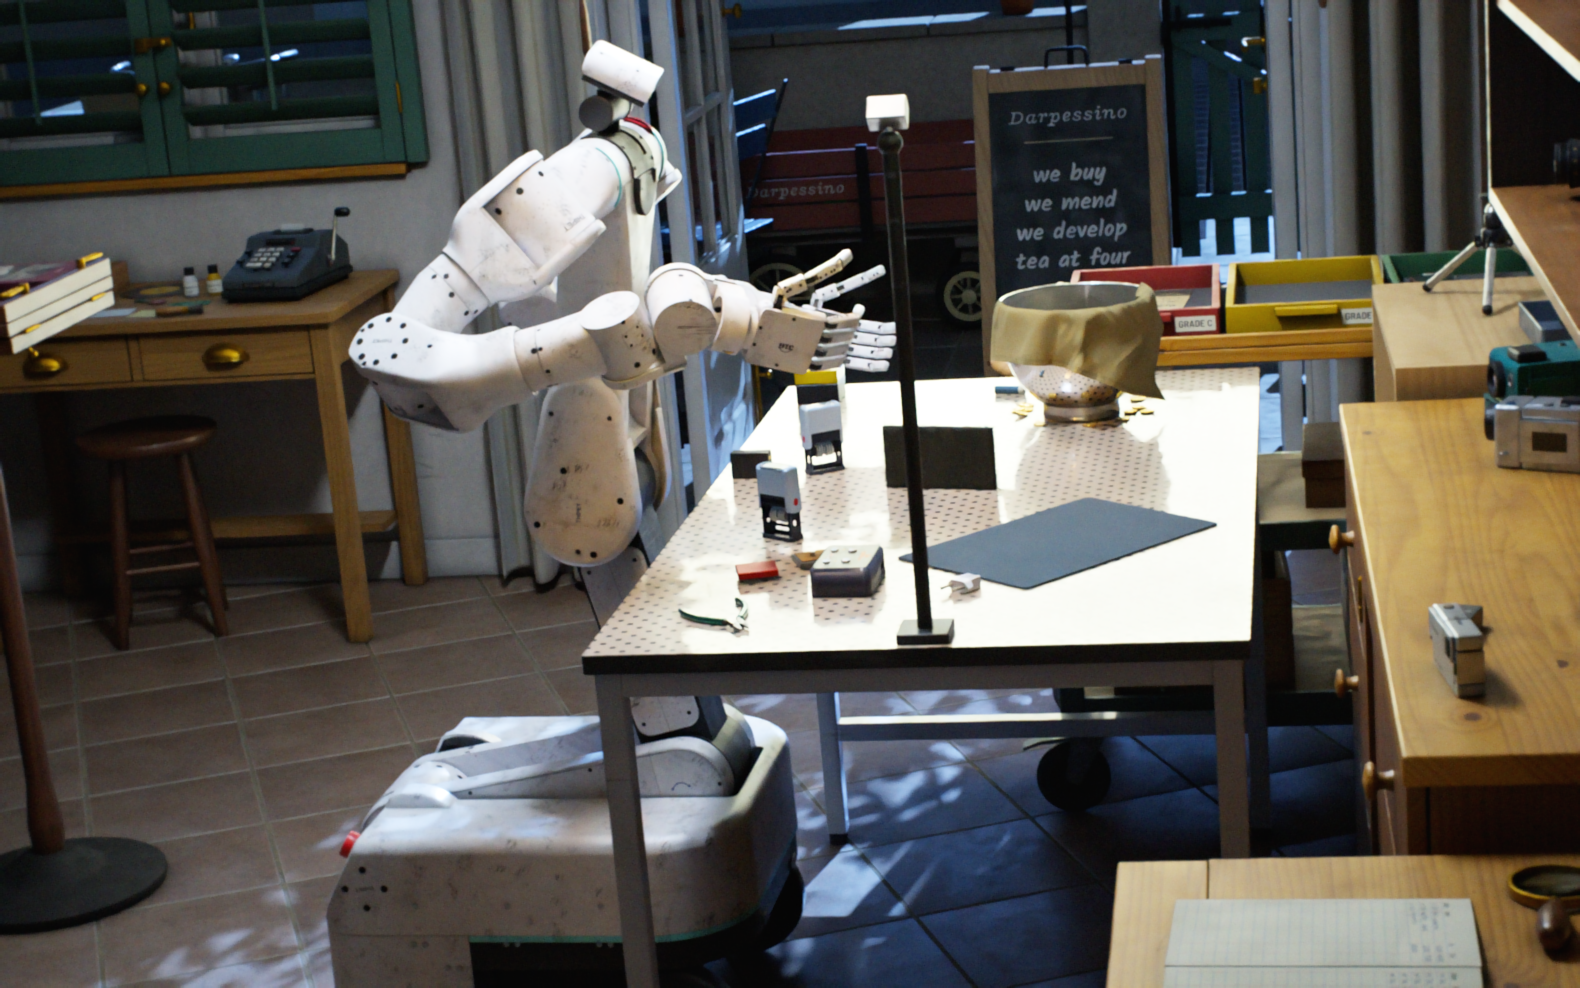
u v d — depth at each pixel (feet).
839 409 12.544
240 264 19.388
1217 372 13.985
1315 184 19.506
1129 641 9.830
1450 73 18.648
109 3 19.944
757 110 26.492
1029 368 13.052
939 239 30.482
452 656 18.863
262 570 21.034
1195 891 7.633
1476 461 10.882
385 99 19.856
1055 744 16.223
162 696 18.501
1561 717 7.999
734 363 22.379
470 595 20.300
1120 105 25.671
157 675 18.975
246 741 17.466
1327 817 14.786
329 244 19.656
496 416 20.203
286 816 16.065
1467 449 11.075
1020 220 25.801
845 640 10.106
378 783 16.492
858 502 12.027
